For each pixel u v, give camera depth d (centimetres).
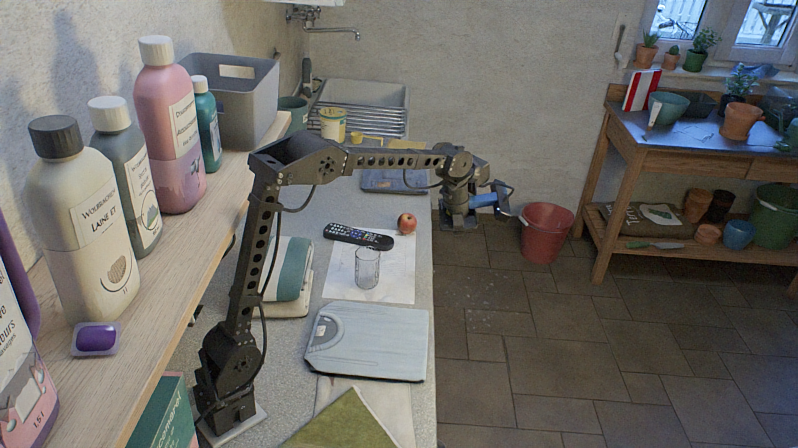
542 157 318.8
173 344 70.3
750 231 295.1
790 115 272.6
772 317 288.4
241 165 108.6
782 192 303.5
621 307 286.9
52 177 59.0
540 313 278.7
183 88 85.7
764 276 318.5
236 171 106.4
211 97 100.4
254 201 90.5
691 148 251.5
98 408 60.3
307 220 170.6
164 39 82.1
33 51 76.7
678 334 272.7
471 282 295.7
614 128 288.4
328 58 291.5
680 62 301.2
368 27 282.1
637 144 251.6
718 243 299.4
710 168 261.2
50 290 75.3
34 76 77.2
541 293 292.0
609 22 276.8
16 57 73.5
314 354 122.5
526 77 293.5
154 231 83.6
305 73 254.2
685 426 226.9
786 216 284.4
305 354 122.8
